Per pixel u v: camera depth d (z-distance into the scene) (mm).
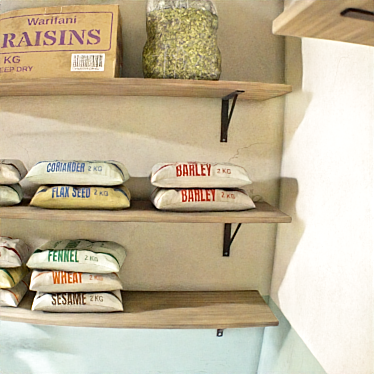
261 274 1537
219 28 1392
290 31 492
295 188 1323
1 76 1092
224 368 1594
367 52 821
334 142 1026
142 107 1417
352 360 817
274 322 1246
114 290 1334
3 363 1531
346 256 932
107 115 1413
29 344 1522
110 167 1203
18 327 1508
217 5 1378
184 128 1437
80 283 1256
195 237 1497
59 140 1414
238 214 1222
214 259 1515
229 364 1592
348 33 470
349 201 935
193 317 1280
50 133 1408
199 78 1169
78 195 1206
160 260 1502
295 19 435
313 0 363
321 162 1112
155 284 1514
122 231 1476
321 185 1109
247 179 1233
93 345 1539
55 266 1244
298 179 1297
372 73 810
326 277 1038
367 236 838
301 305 1200
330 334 965
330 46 1020
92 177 1201
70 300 1253
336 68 995
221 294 1492
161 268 1506
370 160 837
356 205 898
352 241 907
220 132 1447
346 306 901
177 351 1565
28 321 1192
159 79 1113
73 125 1410
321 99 1106
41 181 1204
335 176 1019
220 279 1528
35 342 1522
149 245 1490
